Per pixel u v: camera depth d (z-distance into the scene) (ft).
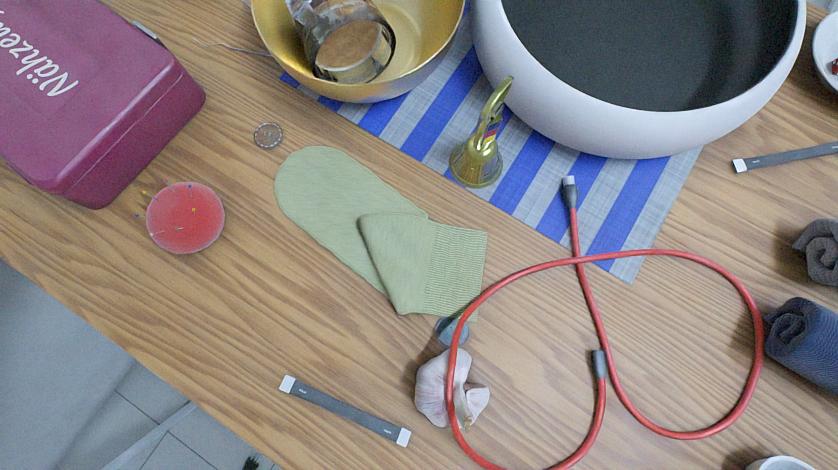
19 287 2.515
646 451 1.095
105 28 1.190
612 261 1.212
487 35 1.164
